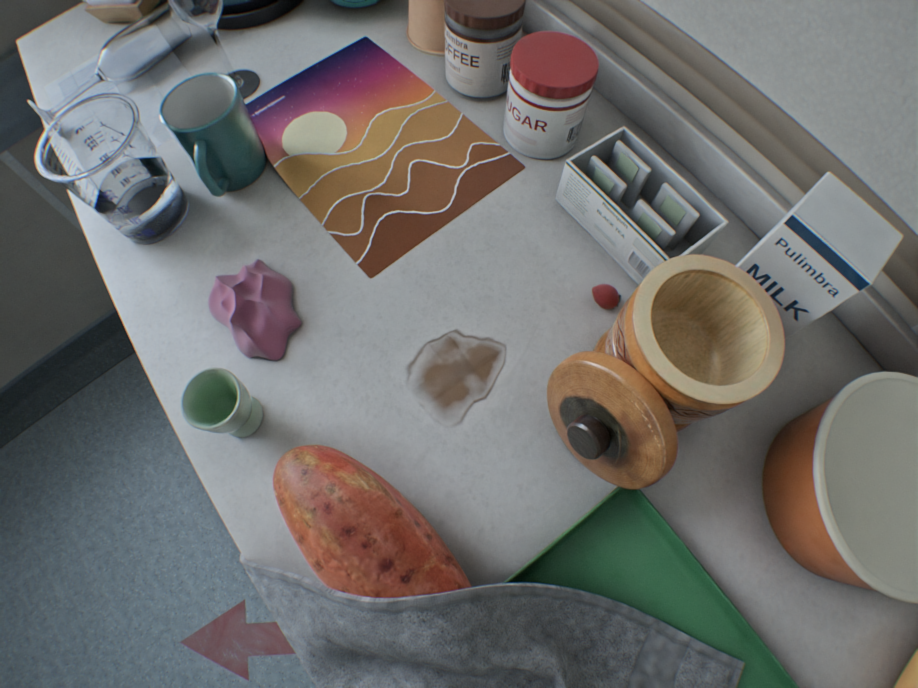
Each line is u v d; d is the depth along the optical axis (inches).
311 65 22.65
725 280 13.24
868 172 14.40
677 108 19.23
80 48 23.81
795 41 13.89
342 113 21.43
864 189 14.69
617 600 14.51
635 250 17.37
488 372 17.18
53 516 47.99
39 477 49.42
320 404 16.77
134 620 44.66
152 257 18.82
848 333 17.86
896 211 14.27
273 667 43.65
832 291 12.23
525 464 16.11
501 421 16.61
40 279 42.60
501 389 17.01
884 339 16.58
